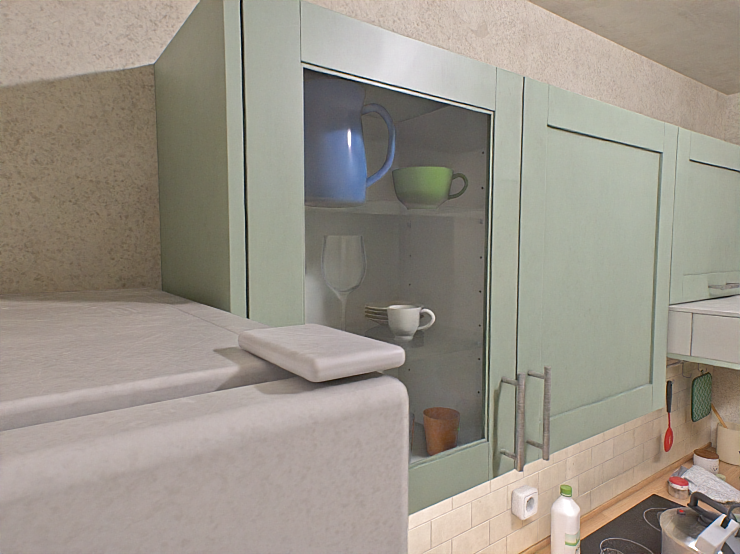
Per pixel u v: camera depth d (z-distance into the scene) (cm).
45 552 16.0
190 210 64.8
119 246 76.5
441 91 70.8
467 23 119.3
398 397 24.9
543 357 91.4
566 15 140.8
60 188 71.5
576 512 138.2
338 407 22.7
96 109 73.7
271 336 28.7
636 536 155.3
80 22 72.0
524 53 133.0
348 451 23.0
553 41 140.4
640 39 157.6
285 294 57.6
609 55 158.5
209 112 56.7
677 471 192.2
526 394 87.5
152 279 79.6
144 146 77.8
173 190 71.5
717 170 134.5
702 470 186.1
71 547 16.5
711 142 129.0
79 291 69.2
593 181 98.1
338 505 22.9
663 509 171.3
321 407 22.3
